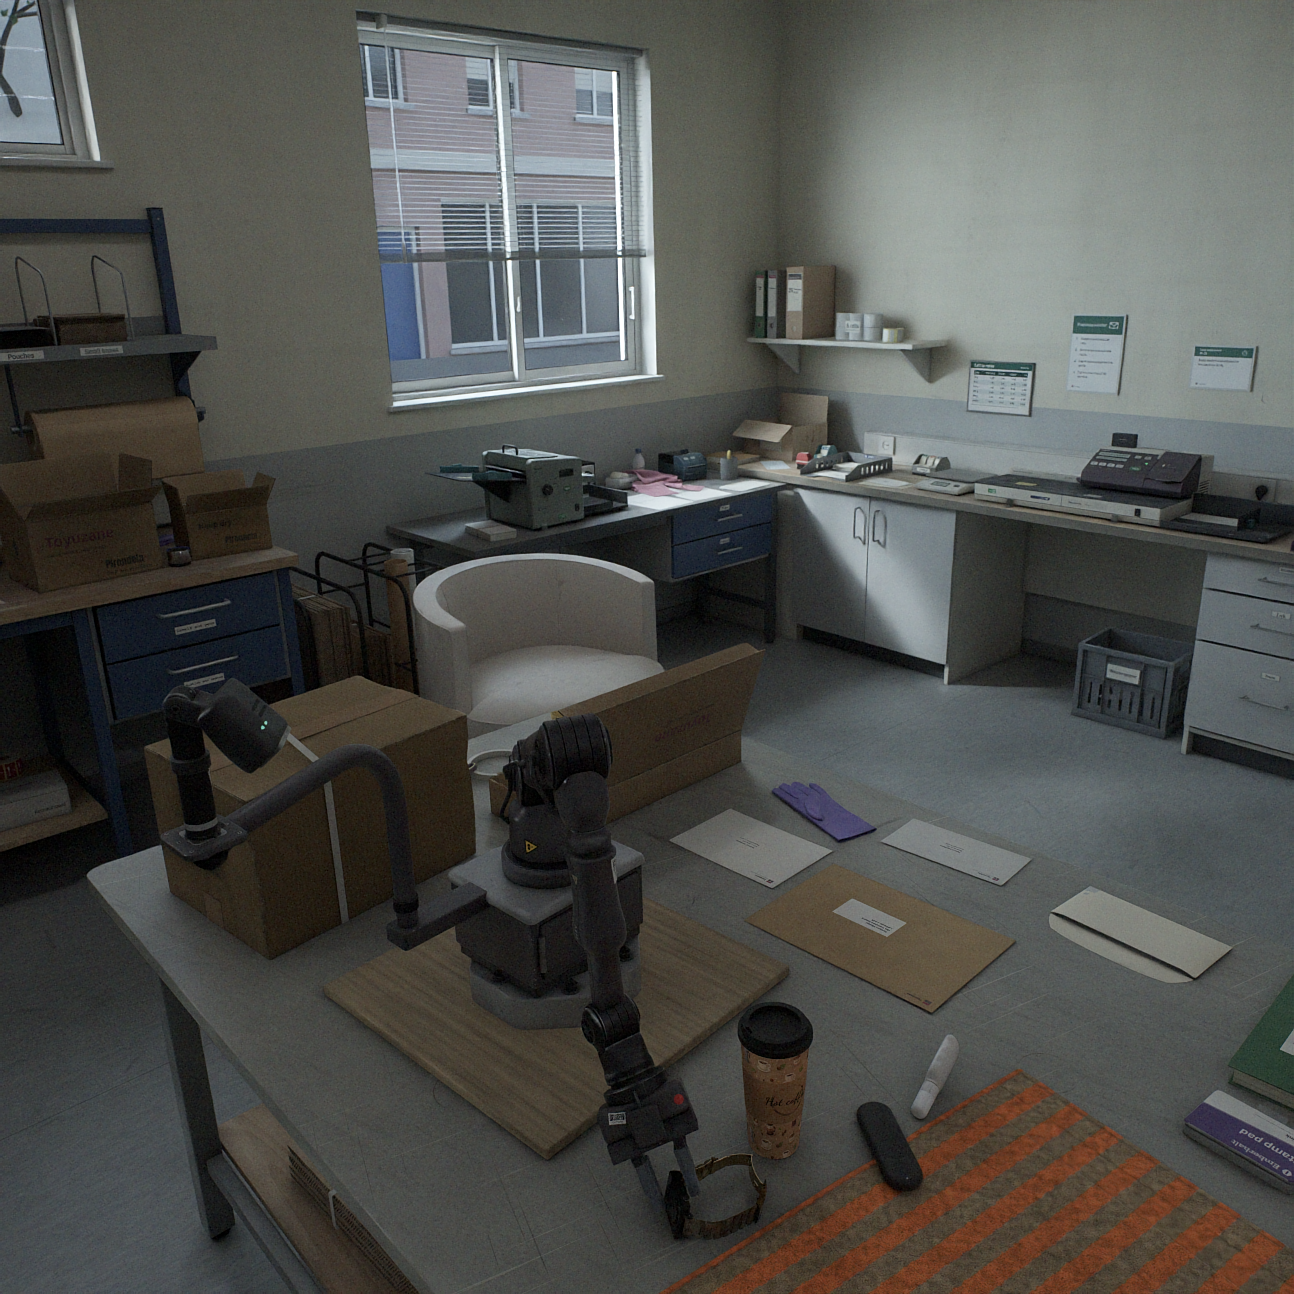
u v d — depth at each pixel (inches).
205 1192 81.27
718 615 224.37
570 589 153.10
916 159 194.05
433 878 72.25
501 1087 52.79
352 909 67.85
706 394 216.87
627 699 74.55
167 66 141.11
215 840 40.03
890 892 69.12
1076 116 172.12
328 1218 74.51
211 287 150.76
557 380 197.28
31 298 136.92
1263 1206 45.93
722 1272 43.40
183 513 132.33
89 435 135.27
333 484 169.11
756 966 61.31
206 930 67.20
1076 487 167.60
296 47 151.04
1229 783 149.73
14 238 134.30
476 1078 53.41
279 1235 74.17
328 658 141.76
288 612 138.65
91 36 134.86
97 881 72.96
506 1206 46.92
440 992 59.82
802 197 213.82
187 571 129.65
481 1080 53.27
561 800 44.40
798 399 220.70
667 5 189.97
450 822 72.64
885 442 207.07
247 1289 79.07
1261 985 59.66
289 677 141.47
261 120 150.17
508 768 55.45
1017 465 188.58
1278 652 145.17
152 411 140.02
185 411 142.47
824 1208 46.20
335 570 172.59
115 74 137.47
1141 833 137.52
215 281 150.93
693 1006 58.16
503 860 57.54
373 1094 53.48
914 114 192.33
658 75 192.04
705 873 71.99
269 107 150.47
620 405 203.09
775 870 71.93
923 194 194.63
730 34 200.54
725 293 214.14
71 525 122.83
